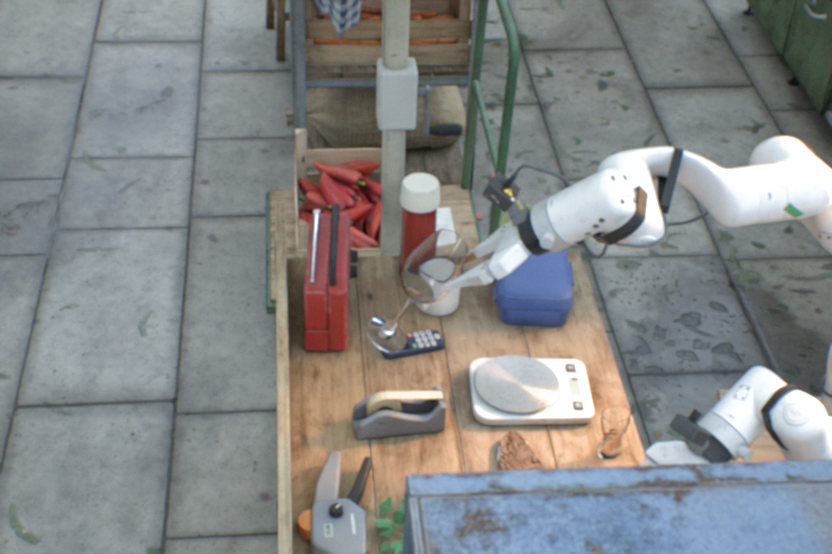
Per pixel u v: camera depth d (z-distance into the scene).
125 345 3.659
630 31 5.255
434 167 4.206
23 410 3.444
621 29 5.267
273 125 4.613
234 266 3.960
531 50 5.109
